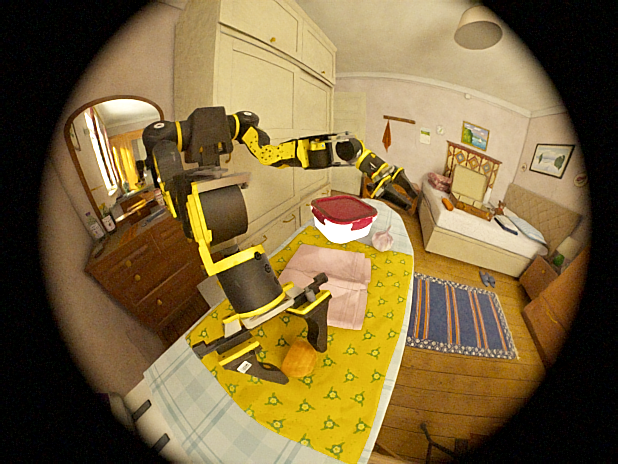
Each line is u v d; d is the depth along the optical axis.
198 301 1.014
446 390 0.387
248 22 0.329
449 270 1.310
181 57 0.401
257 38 0.429
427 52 0.809
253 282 0.120
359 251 0.374
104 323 0.190
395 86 1.820
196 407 0.073
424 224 1.839
